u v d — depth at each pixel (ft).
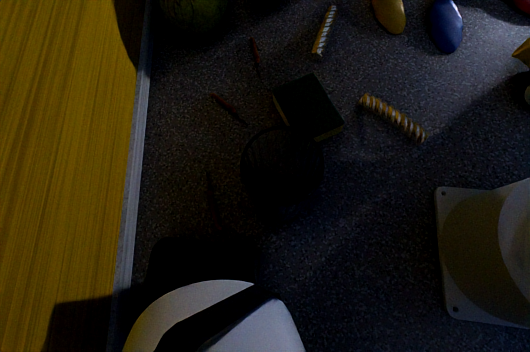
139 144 1.010
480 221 0.681
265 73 1.110
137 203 0.961
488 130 0.953
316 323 0.799
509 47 1.058
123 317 0.824
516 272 0.584
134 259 0.903
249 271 0.473
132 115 1.015
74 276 0.668
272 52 1.142
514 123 0.954
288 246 0.877
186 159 1.009
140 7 1.156
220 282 0.363
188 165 1.001
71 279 0.658
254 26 1.198
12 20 0.558
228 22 1.218
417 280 0.815
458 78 1.031
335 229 0.883
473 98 0.998
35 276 0.563
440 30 1.084
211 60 1.154
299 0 1.228
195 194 0.961
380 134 0.980
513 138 0.936
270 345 0.275
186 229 0.922
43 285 0.580
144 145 1.044
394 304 0.799
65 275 0.641
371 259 0.844
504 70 1.026
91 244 0.738
